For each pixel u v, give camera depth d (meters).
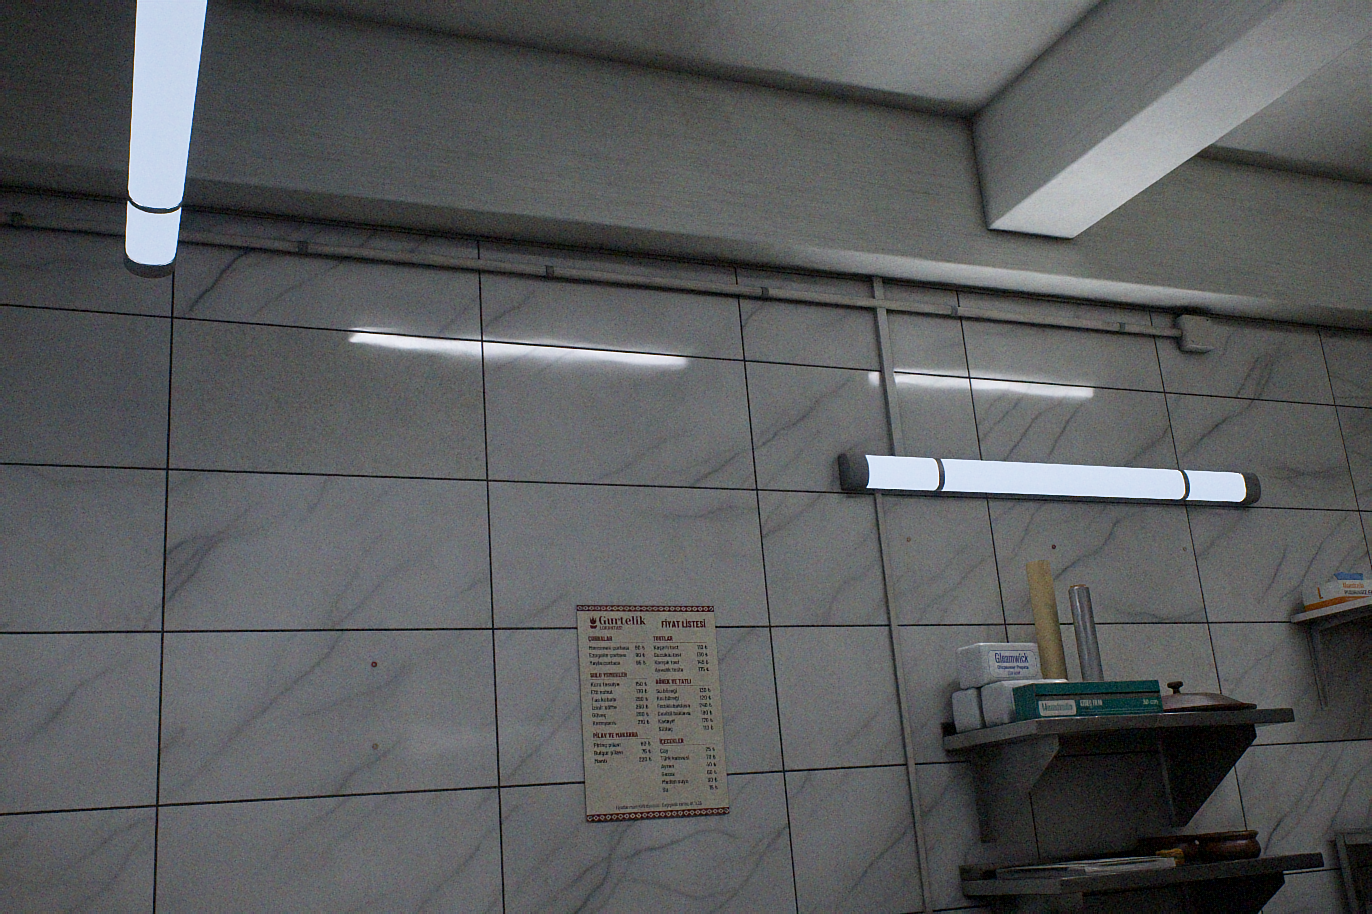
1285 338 3.723
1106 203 3.164
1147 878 2.643
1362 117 3.481
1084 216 3.223
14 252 2.485
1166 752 3.143
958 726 2.913
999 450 3.229
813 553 2.950
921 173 3.227
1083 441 3.337
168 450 2.490
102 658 2.344
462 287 2.812
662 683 2.724
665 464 2.875
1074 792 3.030
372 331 2.709
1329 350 3.777
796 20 2.882
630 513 2.810
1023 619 3.113
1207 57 2.607
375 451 2.638
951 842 2.875
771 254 3.055
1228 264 3.545
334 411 2.630
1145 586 3.280
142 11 1.562
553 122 2.872
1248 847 2.781
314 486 2.573
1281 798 3.251
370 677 2.510
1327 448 3.660
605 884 2.566
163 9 1.546
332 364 2.656
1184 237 3.511
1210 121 2.829
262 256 2.665
